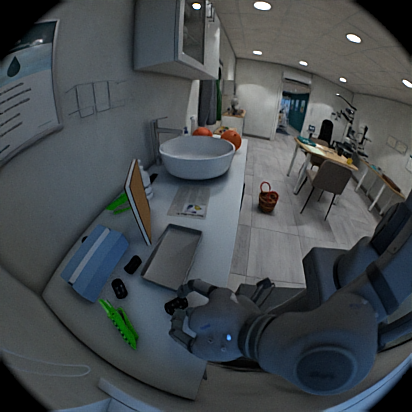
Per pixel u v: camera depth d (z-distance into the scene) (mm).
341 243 1407
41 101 162
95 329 233
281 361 73
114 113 478
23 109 116
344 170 1206
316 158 2229
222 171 695
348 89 2253
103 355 188
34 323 98
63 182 347
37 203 257
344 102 2642
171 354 227
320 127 3546
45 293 249
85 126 369
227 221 533
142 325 270
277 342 88
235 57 2869
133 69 453
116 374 151
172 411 77
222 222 529
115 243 372
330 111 3068
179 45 371
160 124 847
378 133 1733
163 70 583
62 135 292
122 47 322
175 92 883
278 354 79
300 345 69
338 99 2685
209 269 396
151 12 229
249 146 3713
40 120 189
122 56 354
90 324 238
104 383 85
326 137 3346
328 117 3222
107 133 484
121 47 317
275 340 91
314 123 3548
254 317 140
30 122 158
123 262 392
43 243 285
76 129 337
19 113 109
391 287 56
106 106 423
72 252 387
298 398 128
